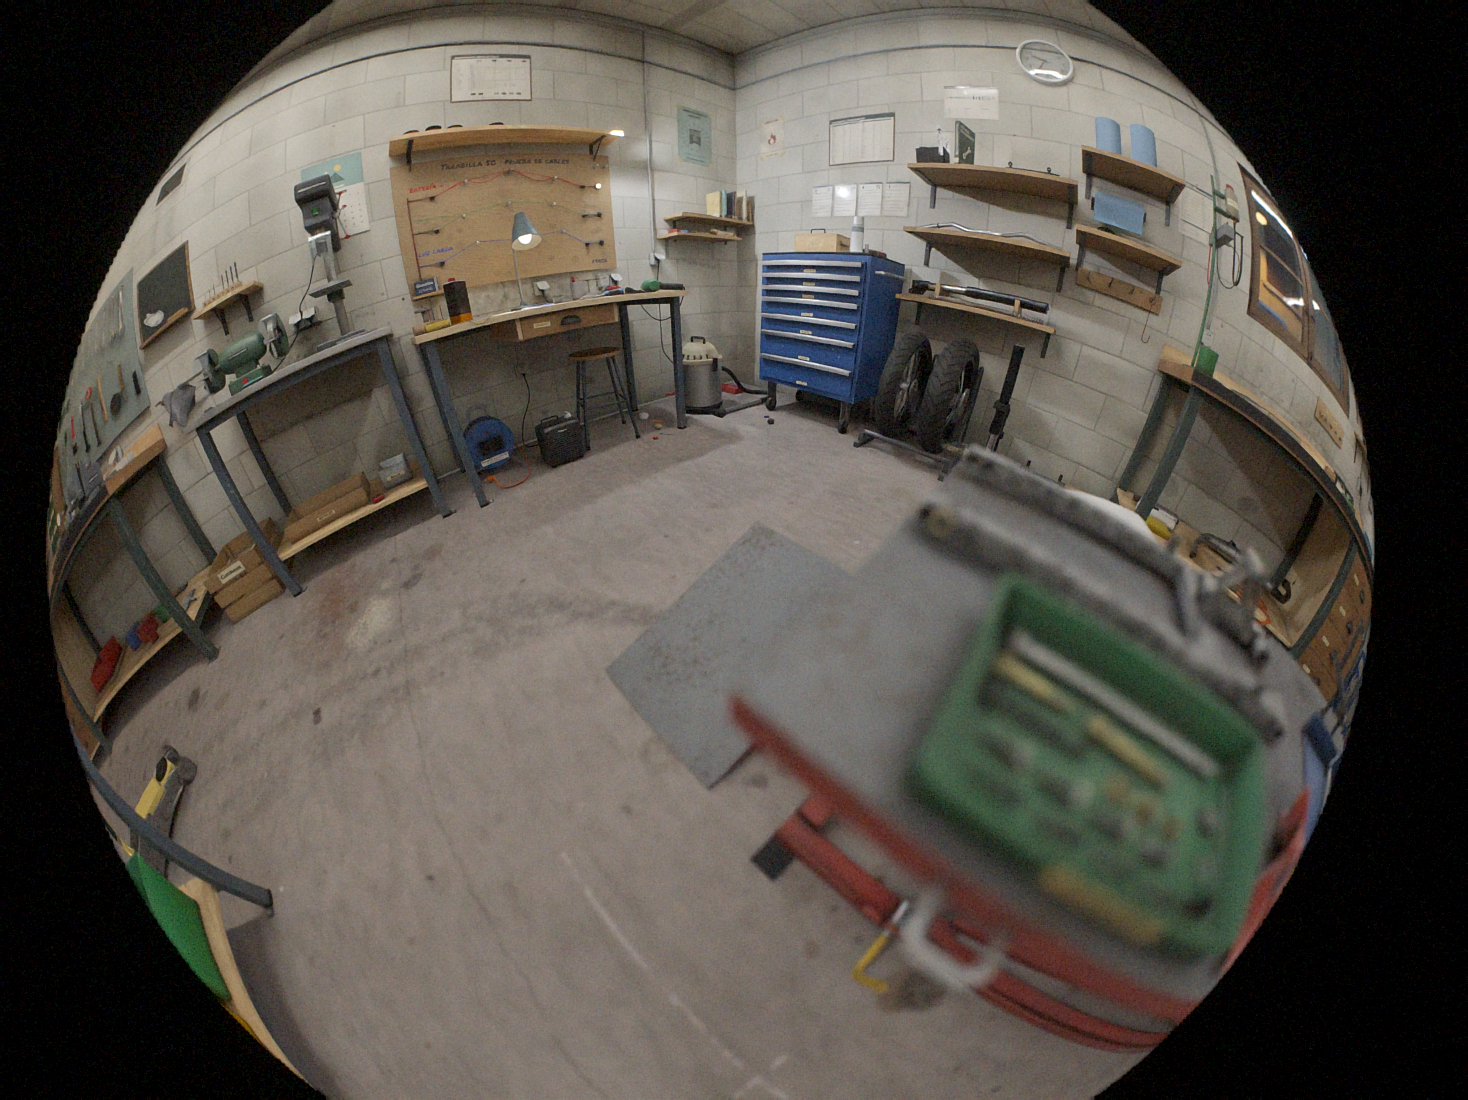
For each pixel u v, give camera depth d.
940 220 1.361
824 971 0.387
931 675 0.252
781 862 0.538
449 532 1.383
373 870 0.446
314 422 1.193
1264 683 0.110
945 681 0.246
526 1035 0.276
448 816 0.576
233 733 0.565
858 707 0.238
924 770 0.168
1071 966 0.087
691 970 0.402
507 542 1.314
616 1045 0.288
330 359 0.868
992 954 0.114
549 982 0.364
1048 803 0.159
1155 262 0.626
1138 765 0.149
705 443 1.963
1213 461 0.815
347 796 0.554
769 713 0.238
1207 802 0.103
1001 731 0.206
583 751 0.722
